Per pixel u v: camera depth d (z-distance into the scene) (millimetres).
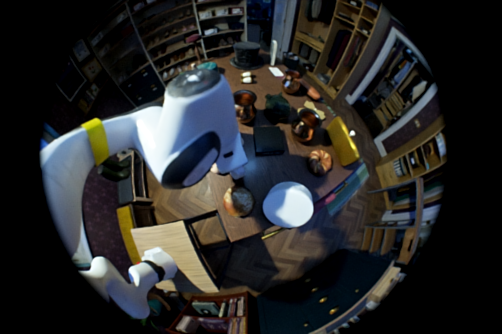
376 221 865
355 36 594
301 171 397
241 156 238
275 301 478
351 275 323
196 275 306
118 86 1011
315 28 1374
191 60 1642
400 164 667
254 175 397
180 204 1166
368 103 1771
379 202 985
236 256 943
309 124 422
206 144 139
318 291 385
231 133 210
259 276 822
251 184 386
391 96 1013
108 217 536
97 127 67
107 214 541
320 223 1037
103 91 692
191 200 1189
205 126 134
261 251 962
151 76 1320
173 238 379
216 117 137
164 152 115
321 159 398
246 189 344
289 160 414
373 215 926
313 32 1514
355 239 848
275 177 392
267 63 688
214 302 545
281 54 2233
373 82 1285
